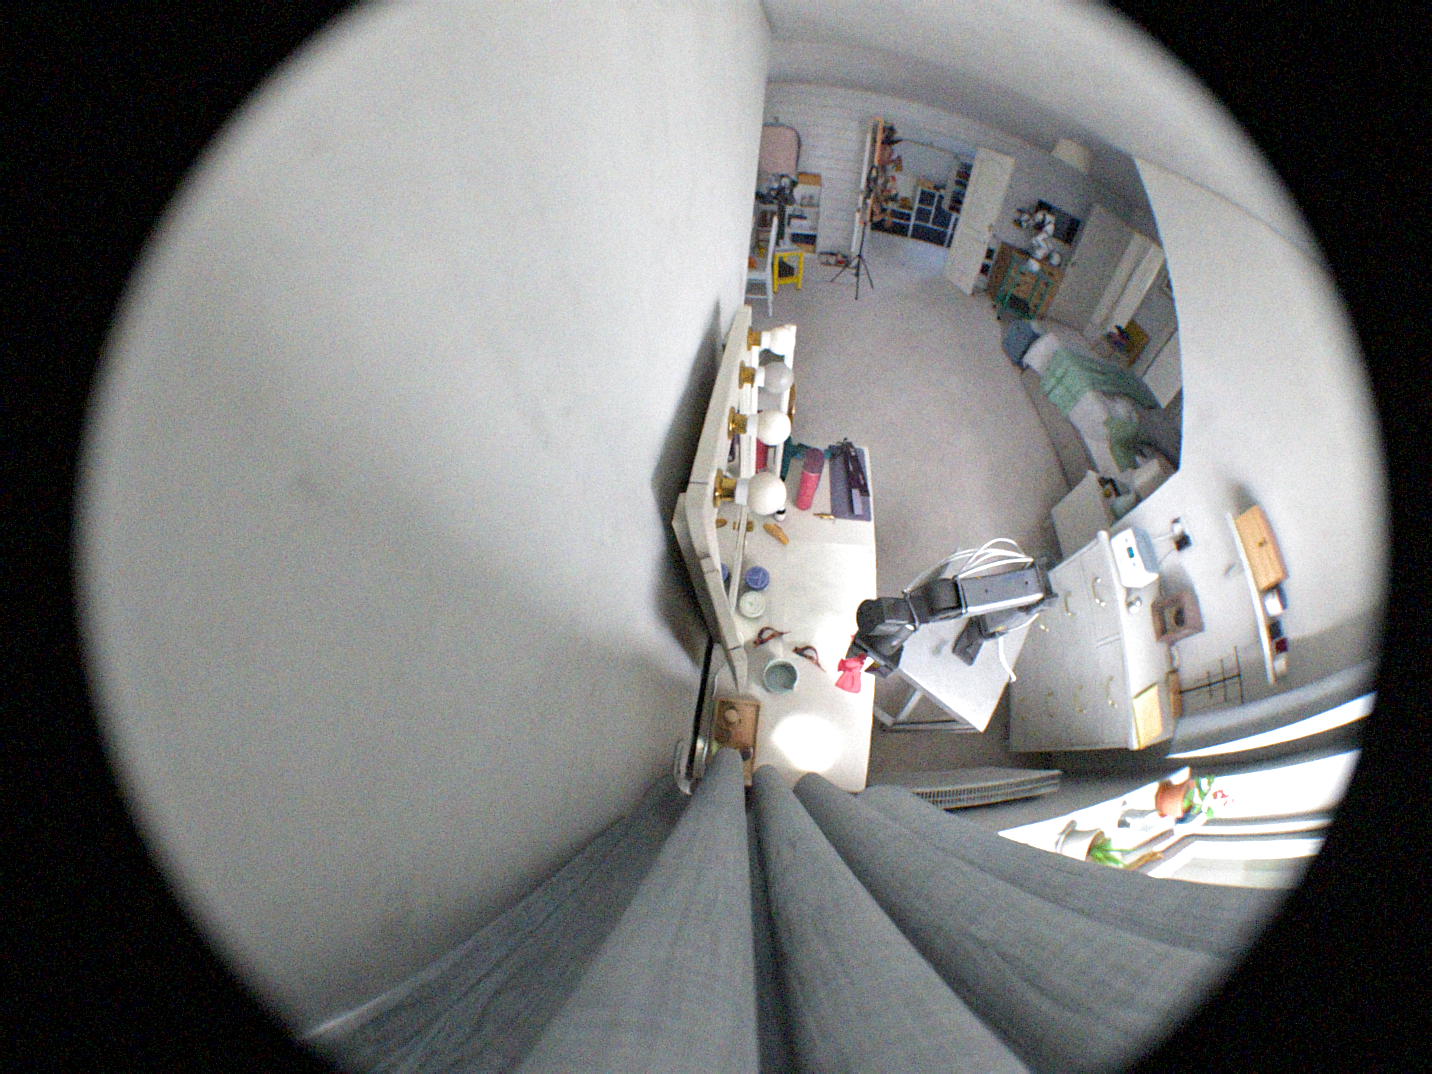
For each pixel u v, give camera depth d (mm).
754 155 661
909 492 2035
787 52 907
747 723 834
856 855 229
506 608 159
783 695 868
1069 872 100
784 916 118
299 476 52
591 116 108
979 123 1664
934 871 140
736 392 464
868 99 1860
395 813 75
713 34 171
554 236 132
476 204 79
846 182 2918
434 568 110
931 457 2158
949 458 2155
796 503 1097
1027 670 1296
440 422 103
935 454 2170
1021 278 2988
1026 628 889
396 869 65
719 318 585
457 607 124
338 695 64
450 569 119
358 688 73
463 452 119
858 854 227
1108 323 3513
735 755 550
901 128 2577
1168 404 2590
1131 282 2648
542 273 135
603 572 275
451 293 89
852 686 718
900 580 1791
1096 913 59
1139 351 2317
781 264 3073
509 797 150
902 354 2690
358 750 67
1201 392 556
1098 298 2807
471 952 68
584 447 220
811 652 914
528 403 155
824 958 72
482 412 125
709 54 192
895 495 2027
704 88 225
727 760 470
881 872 179
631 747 372
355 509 73
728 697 871
